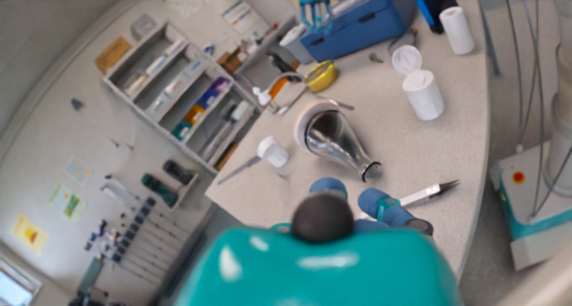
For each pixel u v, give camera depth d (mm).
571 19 145
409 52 297
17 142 1302
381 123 360
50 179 1542
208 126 2555
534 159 482
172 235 2153
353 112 441
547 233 393
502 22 1138
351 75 554
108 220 1905
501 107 888
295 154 495
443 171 227
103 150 1894
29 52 1065
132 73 2034
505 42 1043
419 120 301
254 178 559
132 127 2069
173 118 2322
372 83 459
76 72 1670
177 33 2282
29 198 1379
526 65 842
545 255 365
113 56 1639
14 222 1237
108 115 1914
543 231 408
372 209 122
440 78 316
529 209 428
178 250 2337
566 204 330
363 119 403
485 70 250
